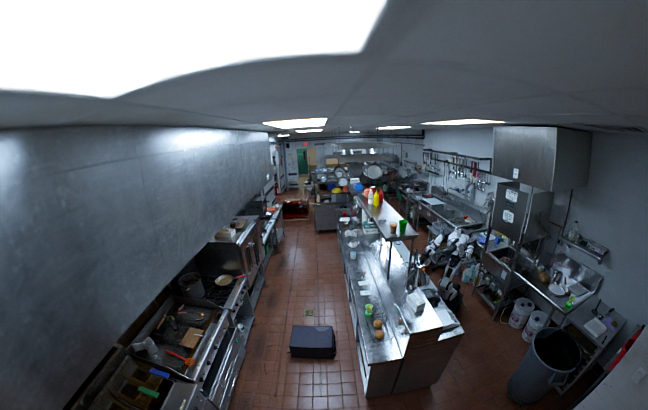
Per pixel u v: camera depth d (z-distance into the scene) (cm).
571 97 36.1
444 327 134.8
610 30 7.0
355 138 1048.2
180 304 191.3
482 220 350.4
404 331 134.1
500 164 212.5
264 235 384.7
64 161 36.6
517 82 37.2
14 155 19.6
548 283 156.7
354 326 246.6
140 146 73.0
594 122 67.9
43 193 28.2
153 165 79.8
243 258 253.0
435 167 507.9
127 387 82.4
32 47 7.1
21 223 20.5
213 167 141.2
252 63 32.7
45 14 5.4
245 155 211.3
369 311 183.0
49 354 17.1
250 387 169.4
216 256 250.7
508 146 195.7
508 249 260.3
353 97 75.3
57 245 30.9
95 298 40.0
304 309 305.6
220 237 259.8
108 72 20.9
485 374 144.0
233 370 165.8
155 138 83.0
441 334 132.5
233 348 180.2
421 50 29.0
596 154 122.1
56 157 33.6
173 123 90.5
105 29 12.0
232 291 224.8
